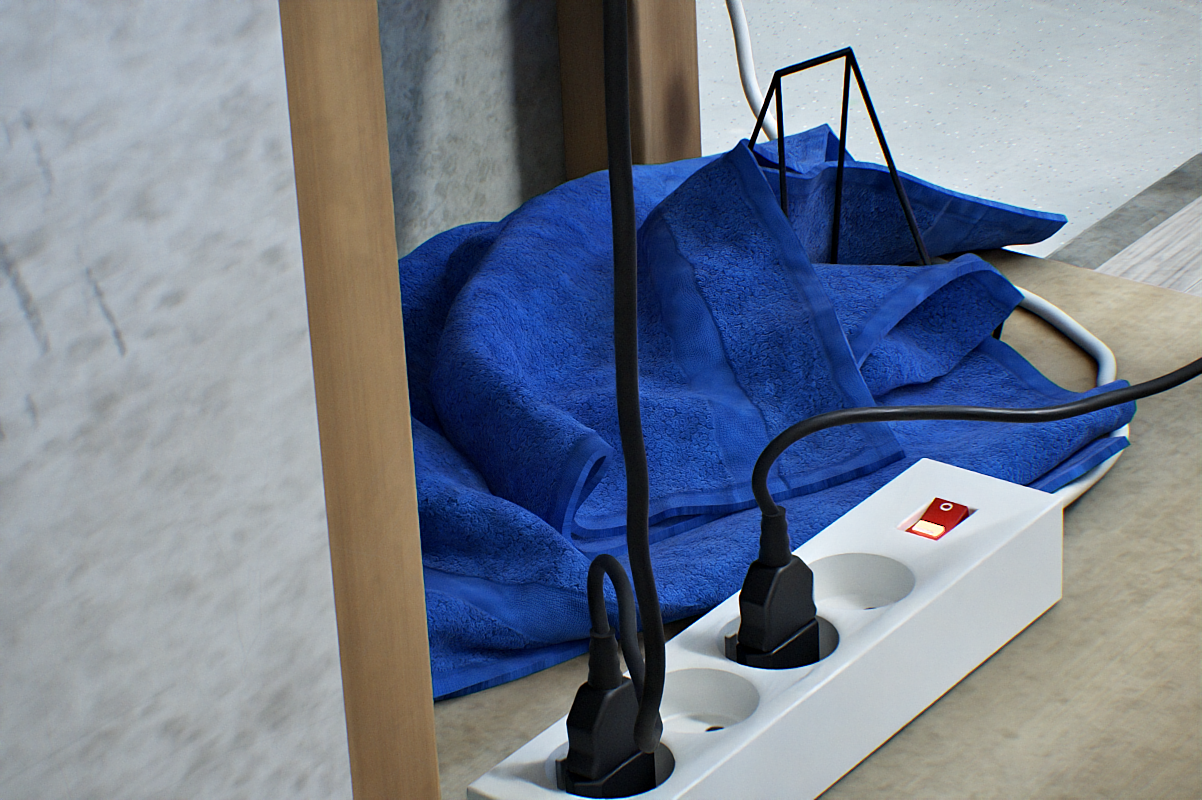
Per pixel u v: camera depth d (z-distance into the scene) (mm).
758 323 1310
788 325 1304
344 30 641
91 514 558
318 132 642
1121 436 1259
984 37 2317
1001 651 1182
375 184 659
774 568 1097
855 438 1271
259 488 589
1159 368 1368
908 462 1265
